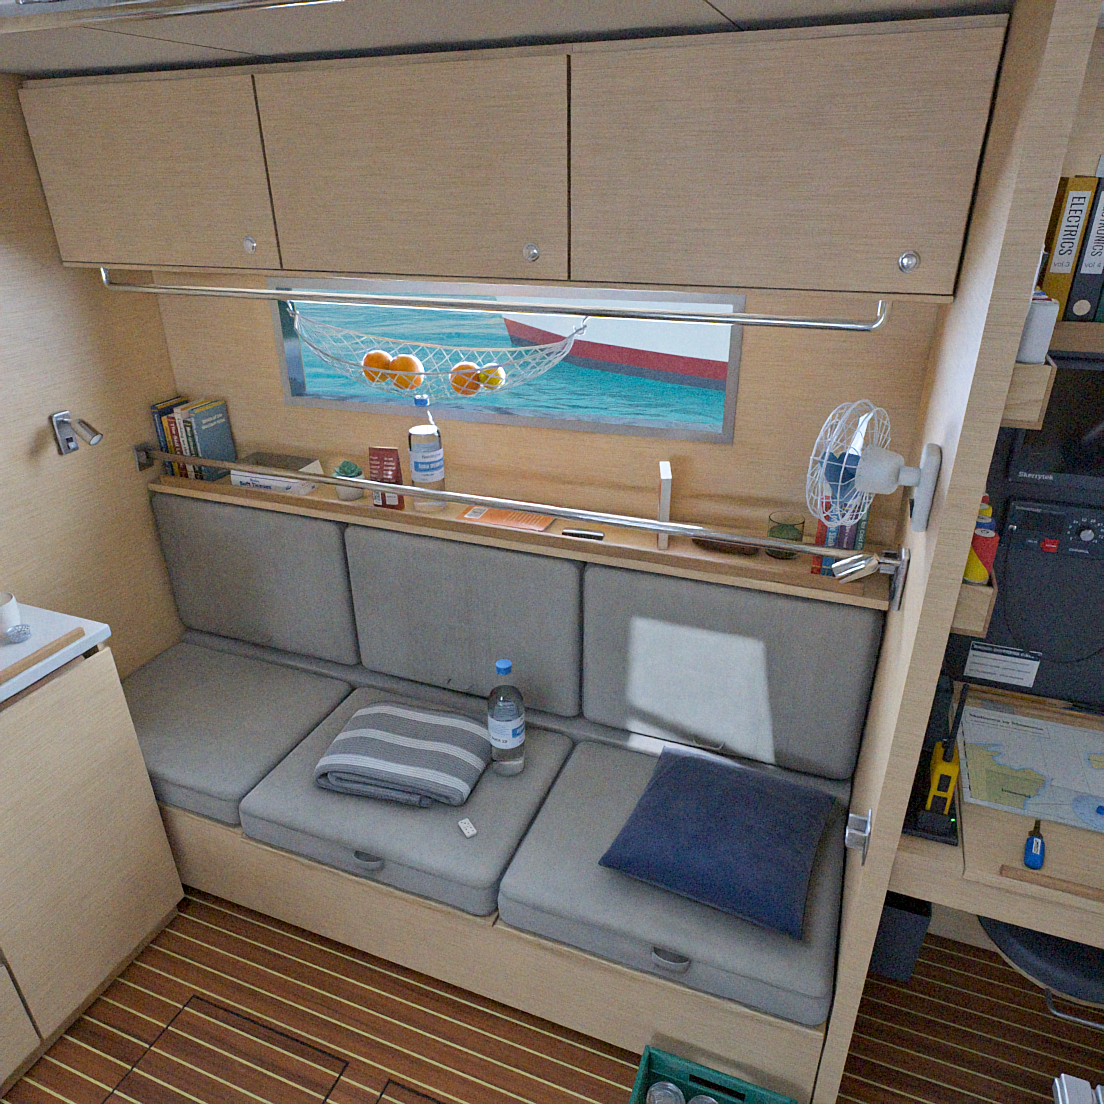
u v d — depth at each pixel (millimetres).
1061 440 1441
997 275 888
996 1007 1877
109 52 1500
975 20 1157
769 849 1560
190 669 2342
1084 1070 1745
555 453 2050
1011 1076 1736
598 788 1874
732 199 1354
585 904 1586
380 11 1140
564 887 1623
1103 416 1402
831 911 1569
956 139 1207
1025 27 973
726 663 1812
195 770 1952
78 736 1706
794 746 1836
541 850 1709
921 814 1324
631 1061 1776
